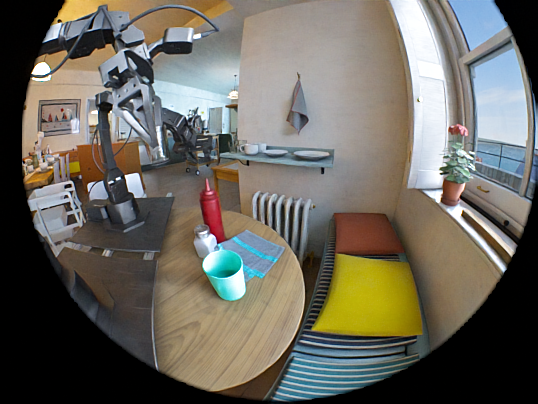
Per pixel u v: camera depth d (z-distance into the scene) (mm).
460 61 286
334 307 241
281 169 1092
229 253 242
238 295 193
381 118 808
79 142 1452
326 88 919
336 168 947
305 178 1032
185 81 4197
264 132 1113
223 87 5454
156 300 125
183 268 243
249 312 164
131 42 107
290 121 1013
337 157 939
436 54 381
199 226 312
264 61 1058
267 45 1034
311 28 894
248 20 1072
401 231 631
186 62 2865
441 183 436
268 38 1025
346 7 766
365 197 886
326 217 998
